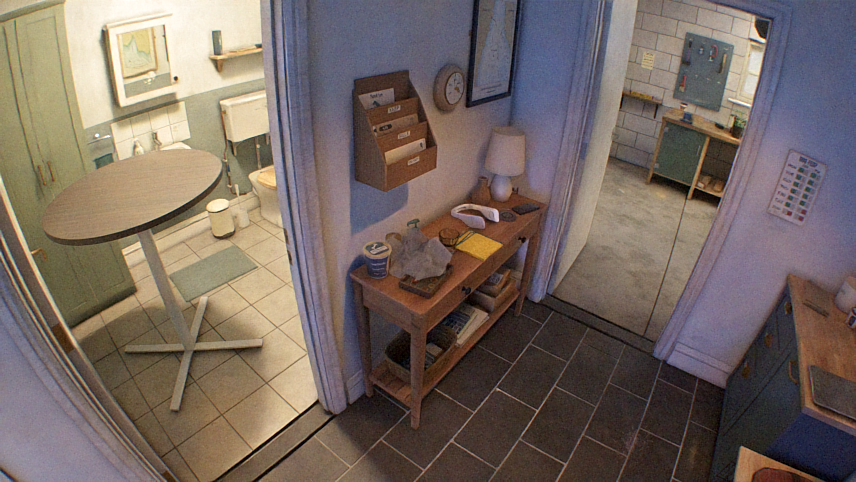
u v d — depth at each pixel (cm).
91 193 147.4
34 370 66.8
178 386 185.6
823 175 129.4
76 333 207.3
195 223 311.7
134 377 188.9
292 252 138.4
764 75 132.8
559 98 202.8
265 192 313.2
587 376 214.0
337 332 167.5
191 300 248.8
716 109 410.1
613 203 403.5
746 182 156.5
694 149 401.8
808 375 100.3
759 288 170.1
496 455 173.1
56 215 129.9
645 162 500.0
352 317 172.5
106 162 226.7
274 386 199.0
